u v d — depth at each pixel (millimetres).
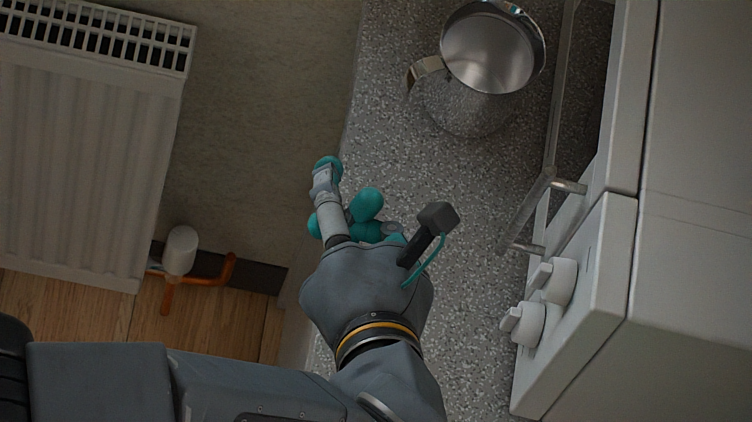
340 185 1807
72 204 2342
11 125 2169
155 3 2086
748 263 1549
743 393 1597
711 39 1636
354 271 1278
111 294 2690
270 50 2144
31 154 2227
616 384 1623
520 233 1826
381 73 1869
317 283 1286
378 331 1245
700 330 1514
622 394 1640
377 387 1189
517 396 1704
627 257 1530
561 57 1877
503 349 1771
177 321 2694
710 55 1629
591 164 1625
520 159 1861
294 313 2429
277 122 2290
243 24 2102
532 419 1747
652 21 1633
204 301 2715
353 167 1818
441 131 1855
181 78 2030
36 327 2646
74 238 2420
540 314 1662
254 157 2377
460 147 1852
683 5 1645
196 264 2674
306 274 2375
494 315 1783
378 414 1178
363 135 1835
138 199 2297
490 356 1765
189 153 2390
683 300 1522
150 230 2382
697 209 1561
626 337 1536
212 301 2718
